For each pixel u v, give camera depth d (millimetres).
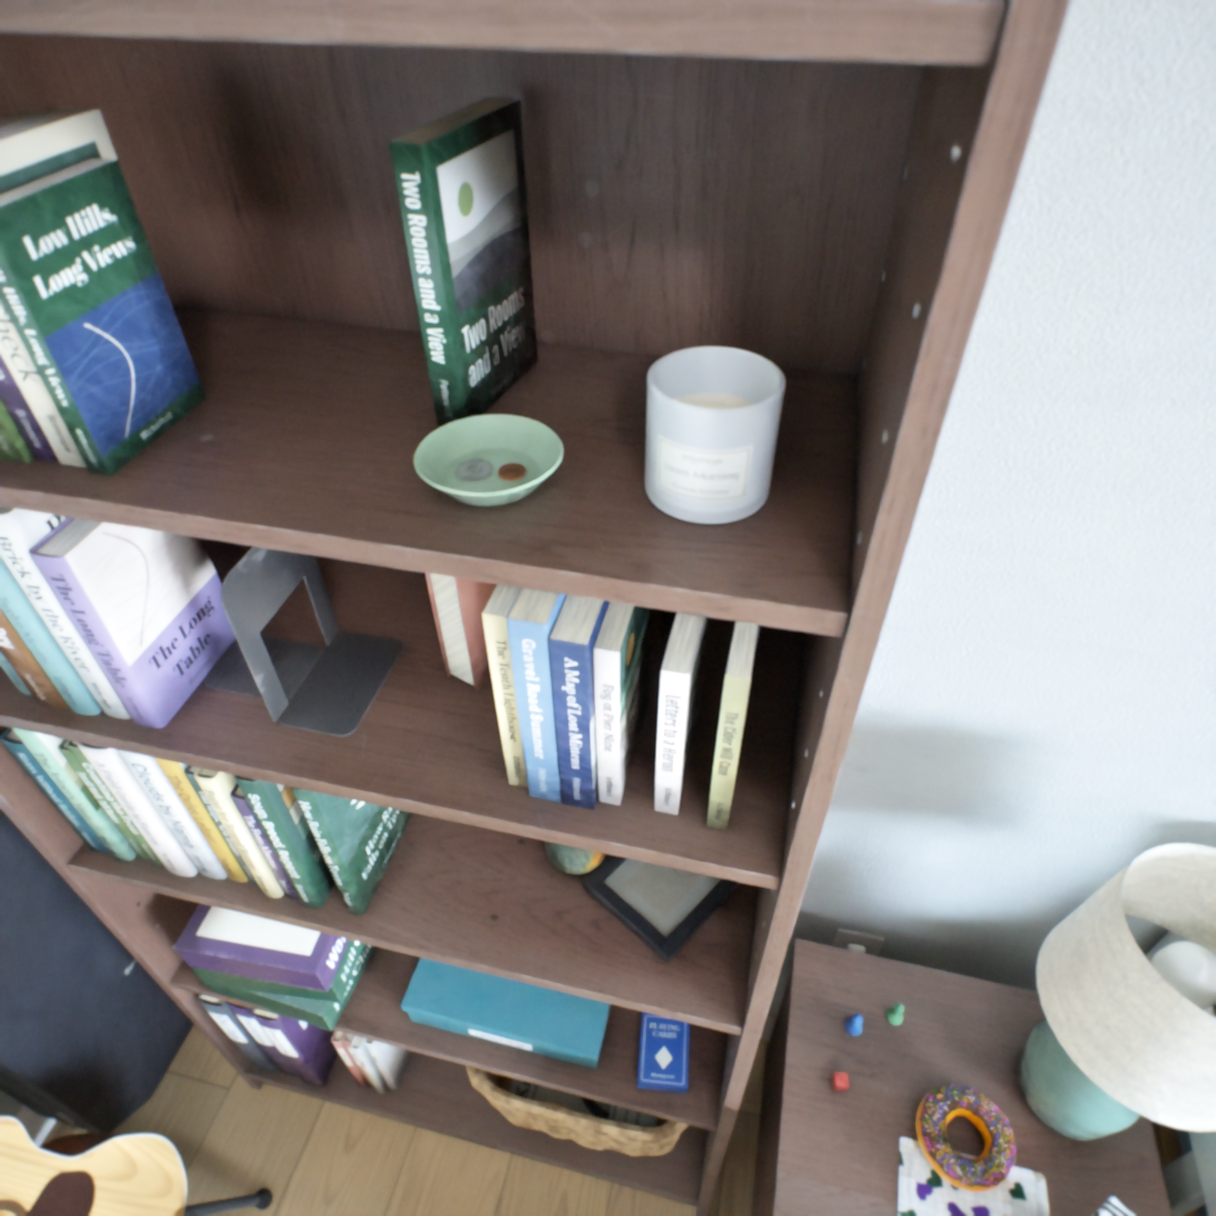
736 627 580
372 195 645
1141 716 845
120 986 1374
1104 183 550
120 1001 1380
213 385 644
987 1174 895
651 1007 856
